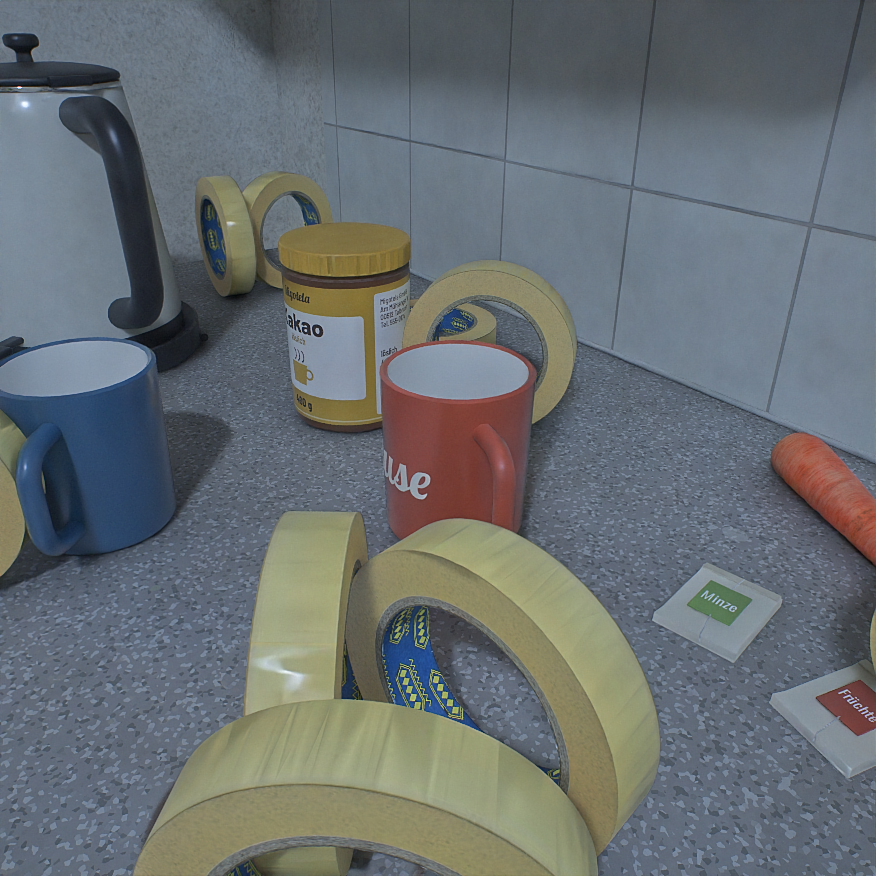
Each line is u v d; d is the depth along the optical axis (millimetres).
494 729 325
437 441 389
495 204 751
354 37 856
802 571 420
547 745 318
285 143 1048
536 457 524
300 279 504
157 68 930
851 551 436
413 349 438
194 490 484
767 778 306
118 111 520
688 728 327
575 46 625
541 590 228
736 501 480
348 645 296
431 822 167
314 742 177
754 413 584
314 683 214
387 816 168
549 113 666
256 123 1026
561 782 236
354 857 275
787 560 428
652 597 400
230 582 406
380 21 812
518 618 224
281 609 223
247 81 998
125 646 365
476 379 453
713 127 550
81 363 447
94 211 576
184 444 535
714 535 448
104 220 583
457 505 406
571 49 629
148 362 415
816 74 486
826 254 512
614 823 226
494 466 363
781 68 501
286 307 530
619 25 587
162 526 442
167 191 991
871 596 402
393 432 404
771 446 542
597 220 656
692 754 315
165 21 916
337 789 166
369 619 279
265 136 1040
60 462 392
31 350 429
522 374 426
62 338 595
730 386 598
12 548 379
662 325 633
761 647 369
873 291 495
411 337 534
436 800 167
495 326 673
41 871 269
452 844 170
